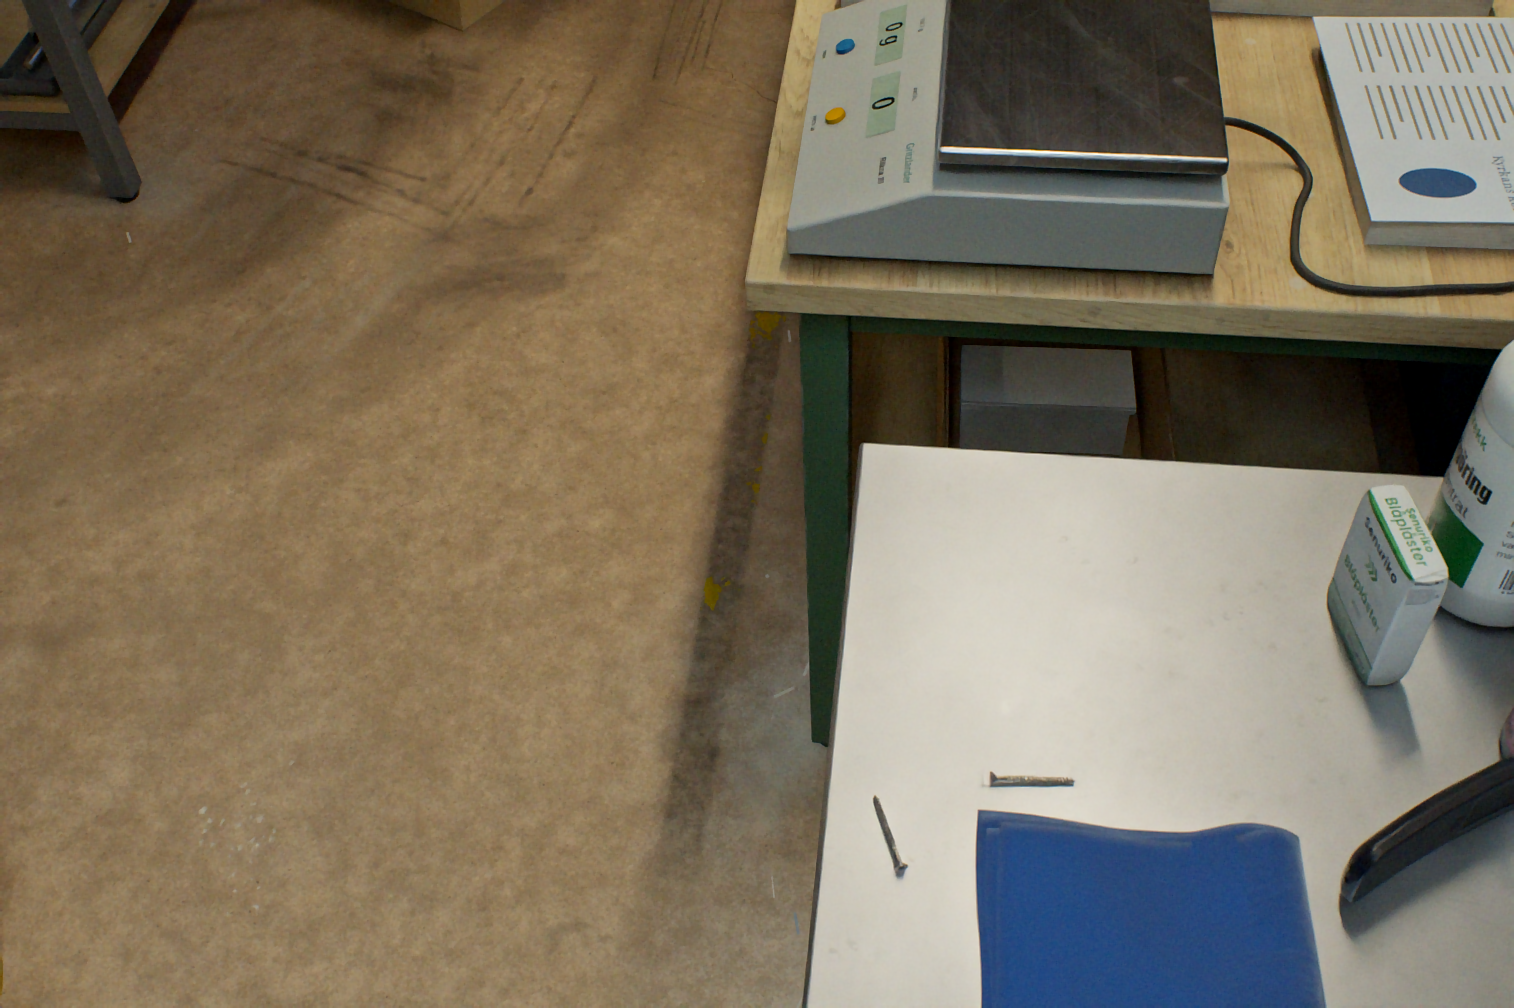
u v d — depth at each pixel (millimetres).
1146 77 1293
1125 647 974
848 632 988
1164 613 990
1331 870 872
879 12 1472
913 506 1054
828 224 1296
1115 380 1933
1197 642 975
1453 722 931
